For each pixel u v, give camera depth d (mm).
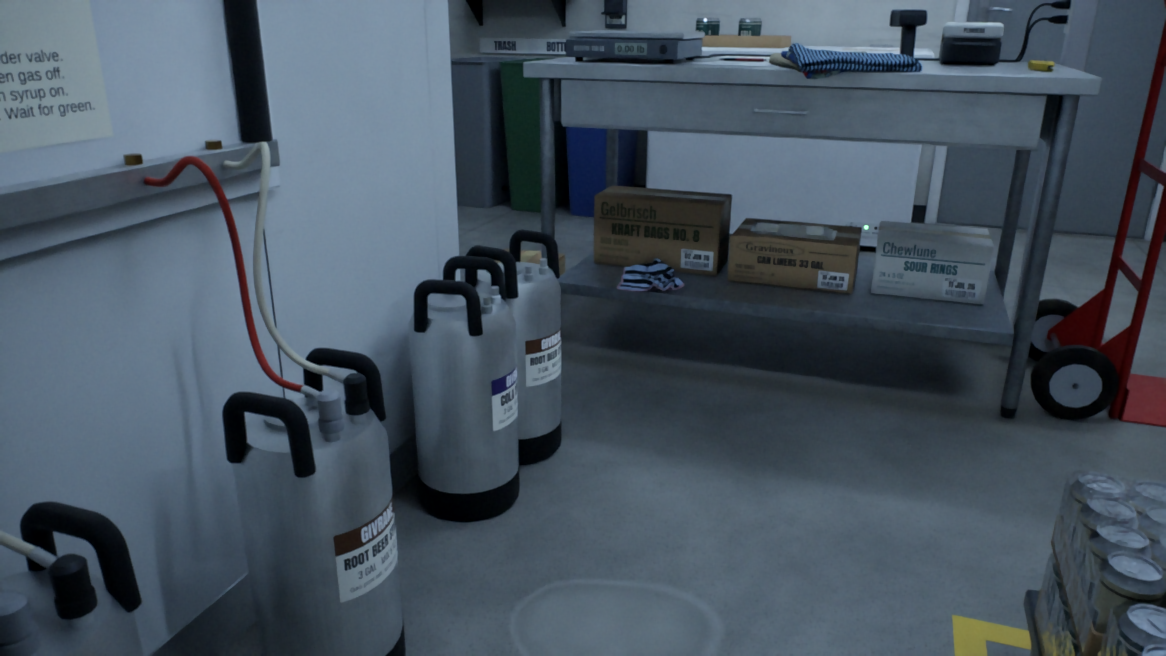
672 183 3999
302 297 1478
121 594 850
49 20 960
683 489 1881
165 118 1130
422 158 1798
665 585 1563
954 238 2375
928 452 2049
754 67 2159
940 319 2247
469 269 1855
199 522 1310
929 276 2382
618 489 1879
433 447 1707
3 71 918
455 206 1961
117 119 1060
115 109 1056
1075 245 3942
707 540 1698
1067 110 1954
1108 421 2215
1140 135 2286
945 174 4252
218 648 1380
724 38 3885
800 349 2680
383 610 1264
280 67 1355
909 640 1429
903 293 2421
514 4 4713
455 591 1542
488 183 4568
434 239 1888
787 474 1946
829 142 3703
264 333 1397
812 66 2035
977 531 1735
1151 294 3245
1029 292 2109
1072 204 4104
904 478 1933
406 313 1814
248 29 1207
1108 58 3864
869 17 4138
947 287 2375
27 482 1027
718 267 2618
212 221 1258
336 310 1576
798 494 1865
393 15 1632
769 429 2158
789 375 2485
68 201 978
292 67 1381
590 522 1756
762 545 1684
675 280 2502
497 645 1411
